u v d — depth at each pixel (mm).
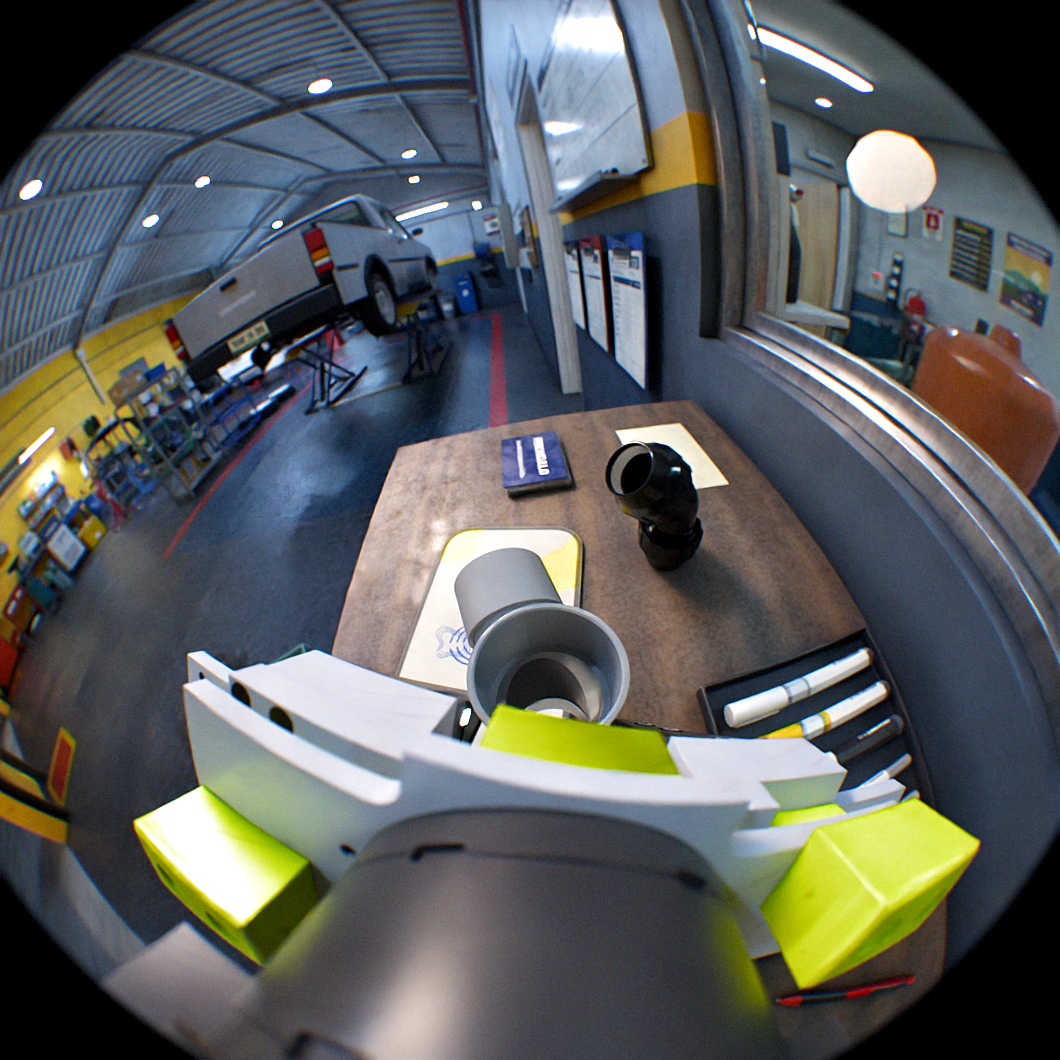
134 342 5178
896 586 178
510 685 161
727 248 323
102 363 4198
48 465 2957
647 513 214
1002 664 59
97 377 4134
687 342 492
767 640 222
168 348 6600
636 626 259
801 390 295
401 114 3193
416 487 449
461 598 154
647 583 285
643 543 278
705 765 54
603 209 615
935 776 90
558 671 164
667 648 240
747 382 364
